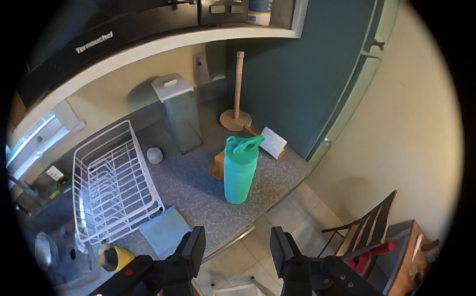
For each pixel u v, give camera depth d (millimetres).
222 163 545
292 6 294
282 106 577
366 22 184
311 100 454
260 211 469
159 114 683
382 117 644
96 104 448
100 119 499
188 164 563
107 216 400
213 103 802
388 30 262
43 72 79
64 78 150
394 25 292
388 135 646
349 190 1076
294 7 292
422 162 454
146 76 533
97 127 508
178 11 171
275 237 95
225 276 981
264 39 470
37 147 317
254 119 737
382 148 712
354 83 322
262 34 287
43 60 68
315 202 1412
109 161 514
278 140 552
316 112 460
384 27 212
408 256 370
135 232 388
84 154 504
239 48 597
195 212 455
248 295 880
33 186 296
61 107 318
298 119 540
